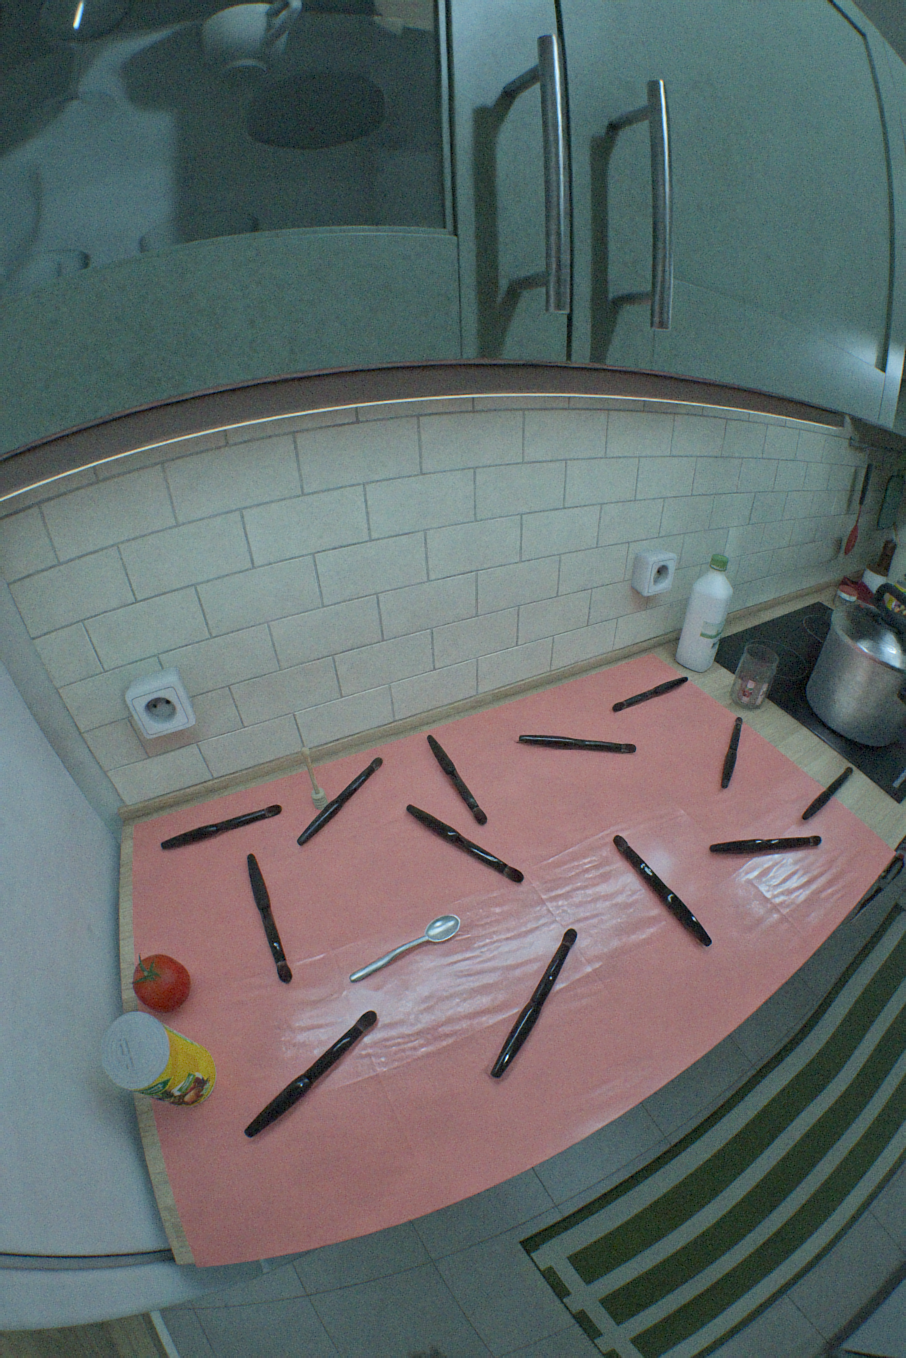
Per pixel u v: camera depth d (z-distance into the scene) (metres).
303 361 0.191
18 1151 0.151
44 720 0.503
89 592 0.454
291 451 0.484
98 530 0.426
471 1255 0.645
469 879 0.565
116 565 0.456
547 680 0.874
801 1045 0.965
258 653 0.603
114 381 0.155
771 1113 0.831
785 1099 0.852
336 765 0.725
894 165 0.190
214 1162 0.288
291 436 0.475
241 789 0.686
